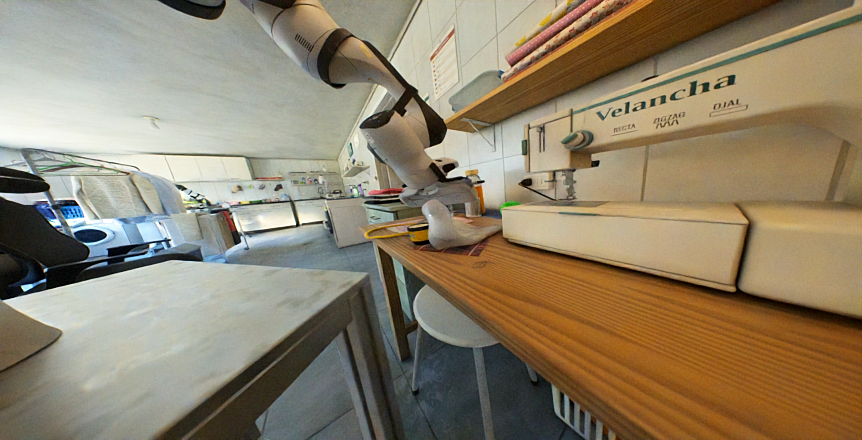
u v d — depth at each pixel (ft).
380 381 0.814
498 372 2.091
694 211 0.596
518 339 0.420
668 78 0.605
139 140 8.590
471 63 2.587
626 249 0.642
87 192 5.365
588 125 0.798
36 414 0.302
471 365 2.197
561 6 1.230
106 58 3.931
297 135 9.491
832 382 0.291
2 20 3.038
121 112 6.085
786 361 0.327
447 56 2.915
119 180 5.680
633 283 0.596
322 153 13.715
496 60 2.275
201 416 0.304
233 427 0.344
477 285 0.654
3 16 2.980
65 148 8.902
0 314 0.433
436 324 1.418
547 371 0.370
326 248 7.738
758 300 0.479
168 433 0.272
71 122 6.490
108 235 9.353
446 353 2.382
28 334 0.450
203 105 6.031
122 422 0.282
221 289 0.703
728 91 0.527
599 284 0.604
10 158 8.361
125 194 5.773
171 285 0.775
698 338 0.384
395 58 4.290
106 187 5.535
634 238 0.619
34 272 2.441
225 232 7.187
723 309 0.458
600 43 1.147
